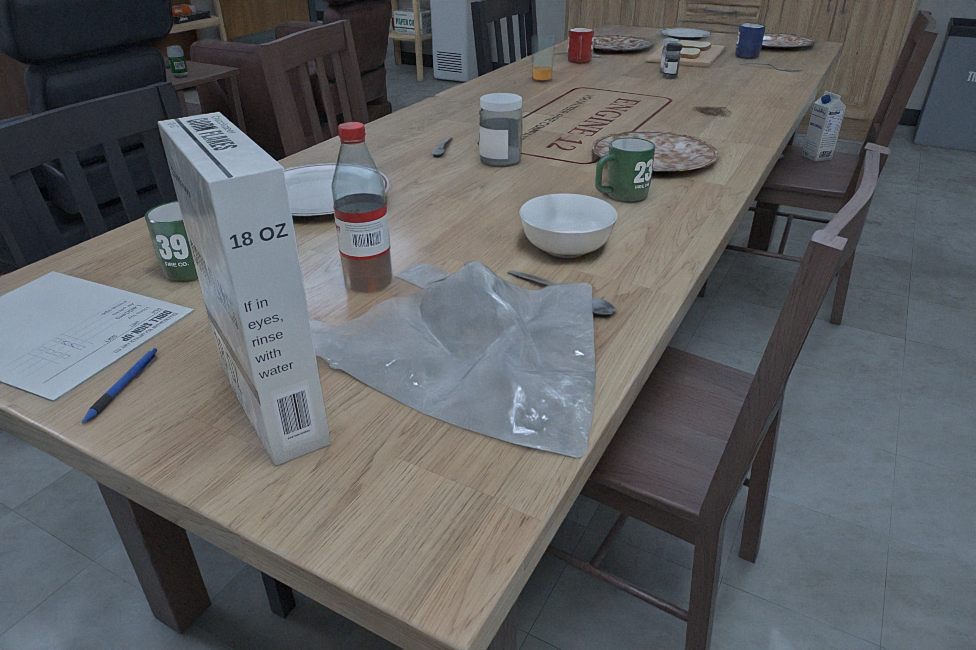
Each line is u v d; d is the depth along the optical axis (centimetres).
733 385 129.5
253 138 356.1
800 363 212.7
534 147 153.0
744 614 139.7
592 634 136.2
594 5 421.2
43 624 138.7
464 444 71.7
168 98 139.2
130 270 104.8
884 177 346.7
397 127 166.3
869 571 148.2
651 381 130.7
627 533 157.3
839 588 144.7
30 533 158.4
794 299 79.8
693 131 162.2
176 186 68.9
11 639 136.0
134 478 68.1
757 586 145.2
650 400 125.9
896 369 209.7
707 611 111.3
